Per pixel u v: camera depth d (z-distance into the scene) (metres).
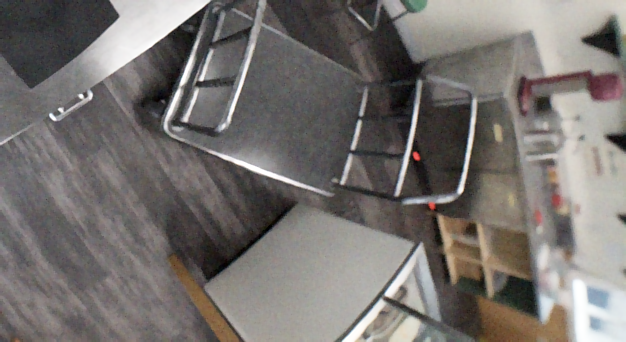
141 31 0.679
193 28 1.470
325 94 1.188
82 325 1.111
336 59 1.520
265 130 1.154
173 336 1.064
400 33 1.538
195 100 1.142
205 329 1.064
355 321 0.412
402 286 0.401
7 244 1.264
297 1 1.635
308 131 1.140
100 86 1.508
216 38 1.214
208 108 1.193
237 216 1.282
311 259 0.820
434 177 1.031
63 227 1.295
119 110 1.472
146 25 0.683
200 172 1.366
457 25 1.056
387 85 0.988
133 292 1.173
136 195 1.341
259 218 1.269
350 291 0.536
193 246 1.244
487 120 0.646
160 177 1.366
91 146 1.420
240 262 1.109
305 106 1.176
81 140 1.429
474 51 0.926
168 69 1.530
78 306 1.152
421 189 1.177
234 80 0.860
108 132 1.440
